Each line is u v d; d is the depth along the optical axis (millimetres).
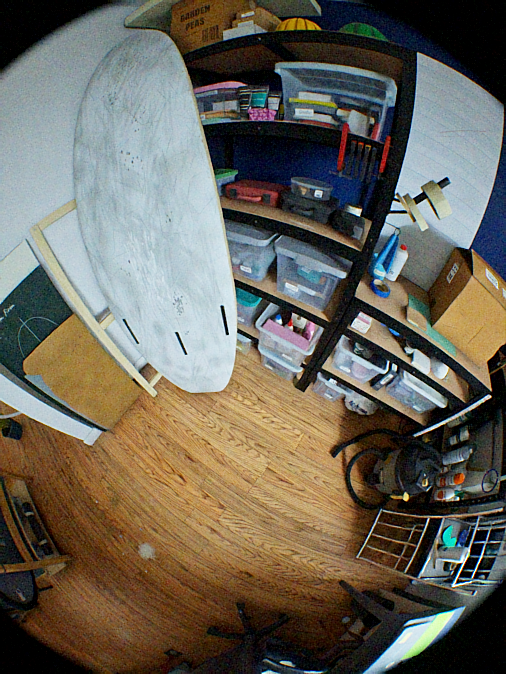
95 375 989
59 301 681
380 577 508
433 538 352
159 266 695
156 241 630
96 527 789
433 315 606
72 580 419
